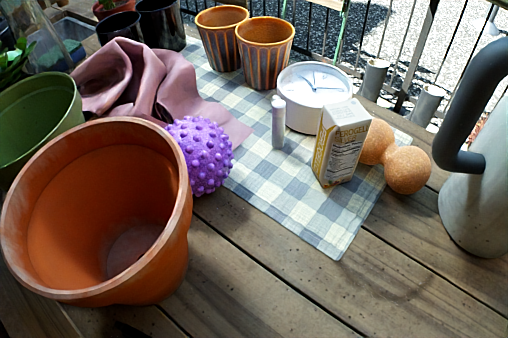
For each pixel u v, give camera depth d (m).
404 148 0.328
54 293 0.157
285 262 0.312
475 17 2.623
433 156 0.248
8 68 0.311
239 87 0.471
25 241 0.205
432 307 0.276
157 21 0.472
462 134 0.210
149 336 0.261
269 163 0.384
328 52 2.083
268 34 0.451
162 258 0.187
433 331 0.261
